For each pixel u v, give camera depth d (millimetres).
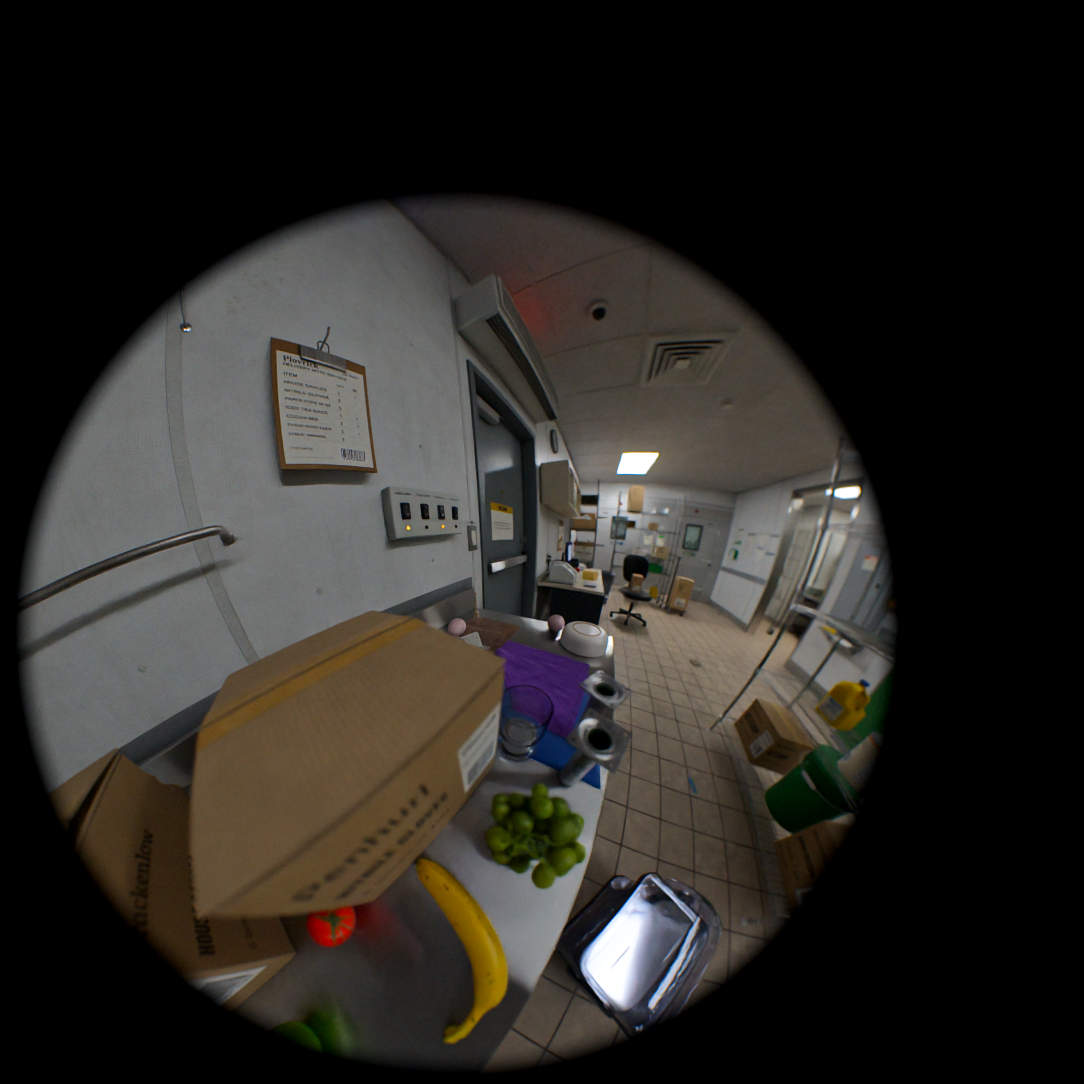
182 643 183
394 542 526
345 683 144
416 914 100
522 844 132
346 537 412
